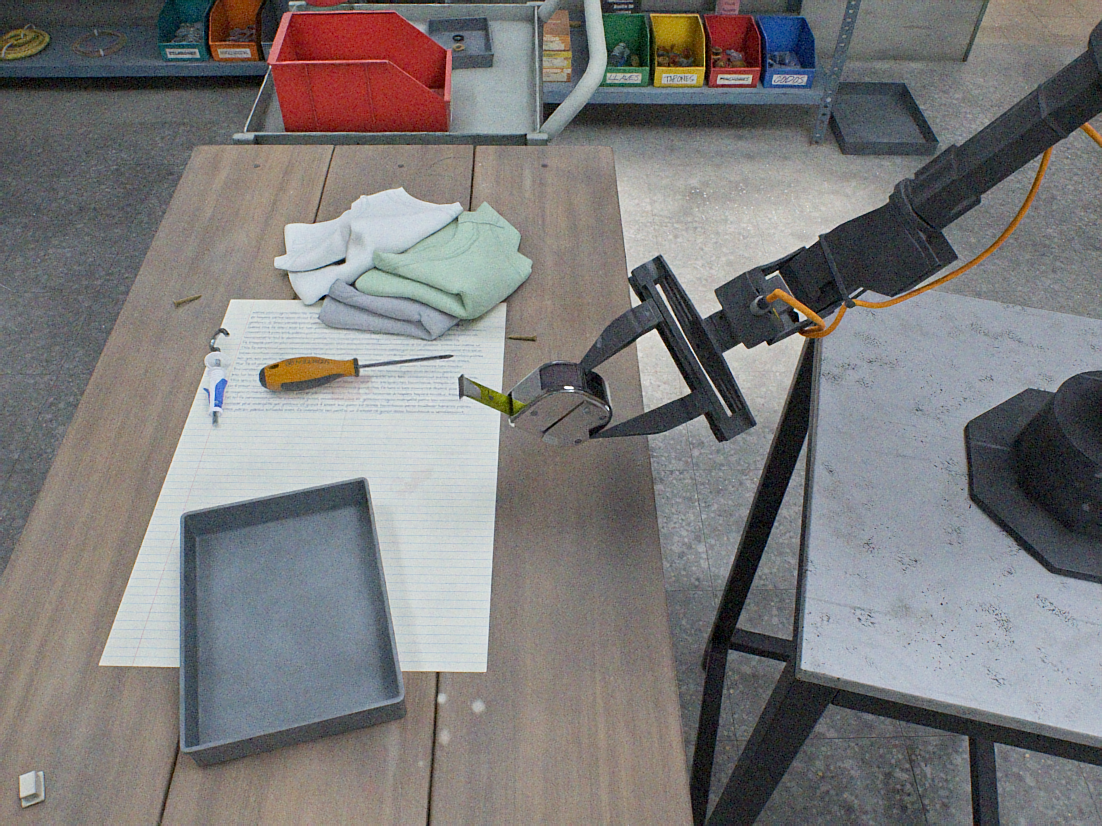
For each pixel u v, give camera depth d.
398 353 0.892
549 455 0.808
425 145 1.149
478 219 0.976
